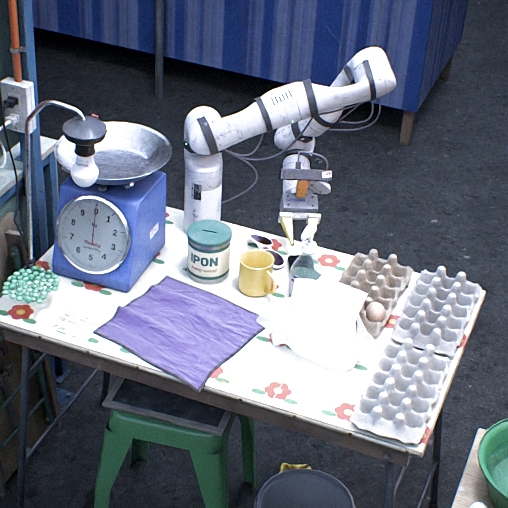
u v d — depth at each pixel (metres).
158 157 2.595
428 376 2.385
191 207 2.755
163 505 2.993
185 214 2.788
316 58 4.603
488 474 2.369
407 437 2.230
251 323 2.527
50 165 2.973
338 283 2.479
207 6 4.668
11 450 3.030
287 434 3.240
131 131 2.664
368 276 2.672
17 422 3.008
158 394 2.678
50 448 3.145
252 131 2.636
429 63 4.552
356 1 4.405
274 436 3.230
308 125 2.792
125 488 3.036
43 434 2.923
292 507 2.883
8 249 2.863
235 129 2.622
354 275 2.690
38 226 2.909
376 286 2.581
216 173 2.704
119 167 2.584
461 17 5.015
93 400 3.316
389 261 2.690
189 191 2.734
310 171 2.675
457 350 2.489
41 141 2.961
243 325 2.521
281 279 2.676
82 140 2.308
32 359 3.051
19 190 2.892
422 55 4.419
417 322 2.512
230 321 2.530
